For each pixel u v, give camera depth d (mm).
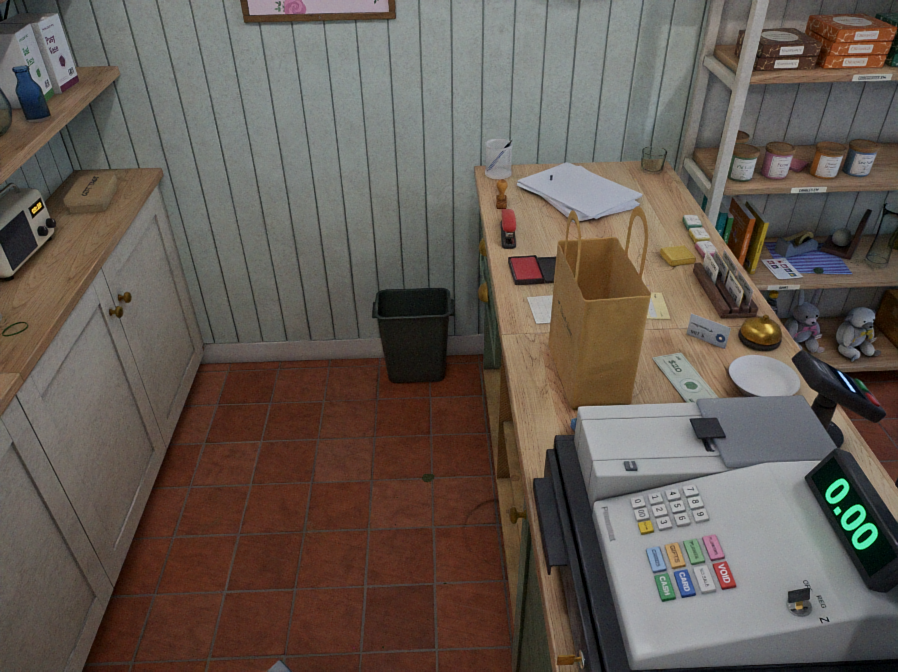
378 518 2296
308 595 2076
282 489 2399
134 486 2161
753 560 867
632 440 1033
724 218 2346
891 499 1167
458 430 2613
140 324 2245
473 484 2405
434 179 2501
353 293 2778
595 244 1376
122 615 2034
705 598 849
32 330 1683
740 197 2570
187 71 2250
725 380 1411
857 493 855
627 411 1082
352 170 2470
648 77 2314
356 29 2194
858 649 823
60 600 1720
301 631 1986
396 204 2553
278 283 2736
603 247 1382
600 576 939
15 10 2118
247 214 2556
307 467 2478
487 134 2410
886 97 2367
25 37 1865
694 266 1722
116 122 2339
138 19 2154
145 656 1934
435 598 2064
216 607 2049
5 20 1925
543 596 1043
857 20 2047
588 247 1378
